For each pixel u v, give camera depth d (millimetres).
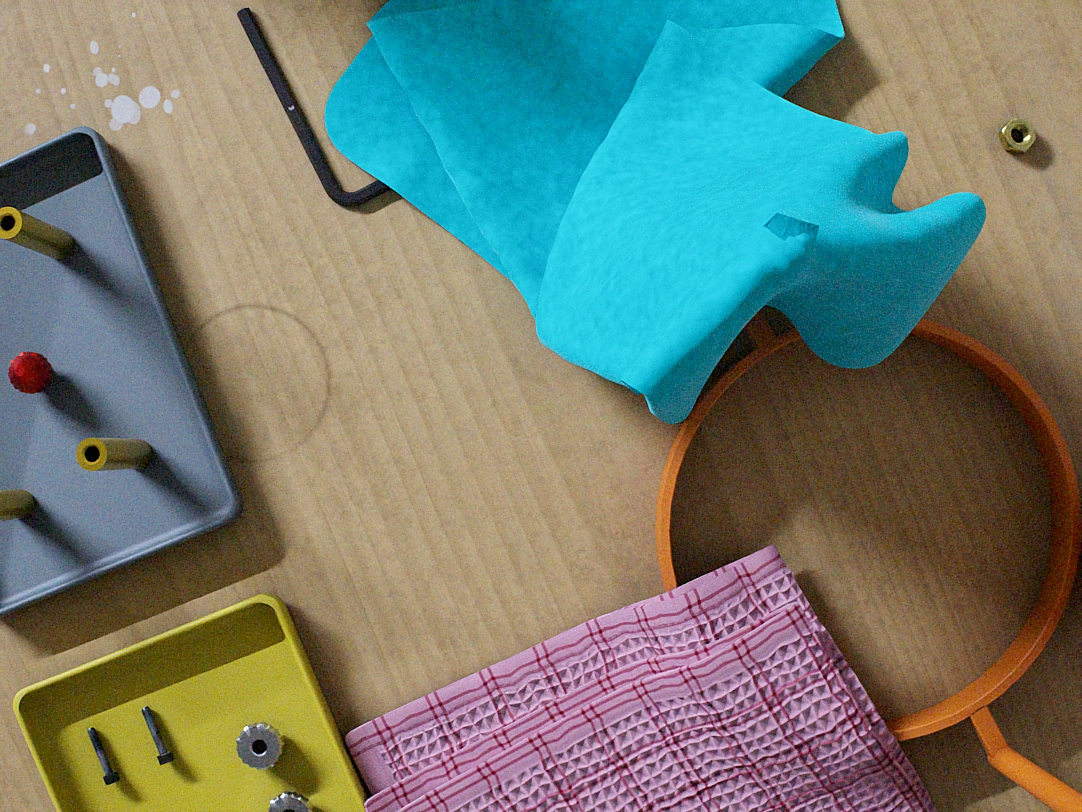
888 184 497
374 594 572
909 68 577
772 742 539
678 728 554
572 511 572
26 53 581
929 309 573
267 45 578
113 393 573
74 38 581
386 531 573
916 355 573
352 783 556
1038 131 575
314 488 574
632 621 556
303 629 572
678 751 557
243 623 569
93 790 568
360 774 570
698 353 442
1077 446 571
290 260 577
